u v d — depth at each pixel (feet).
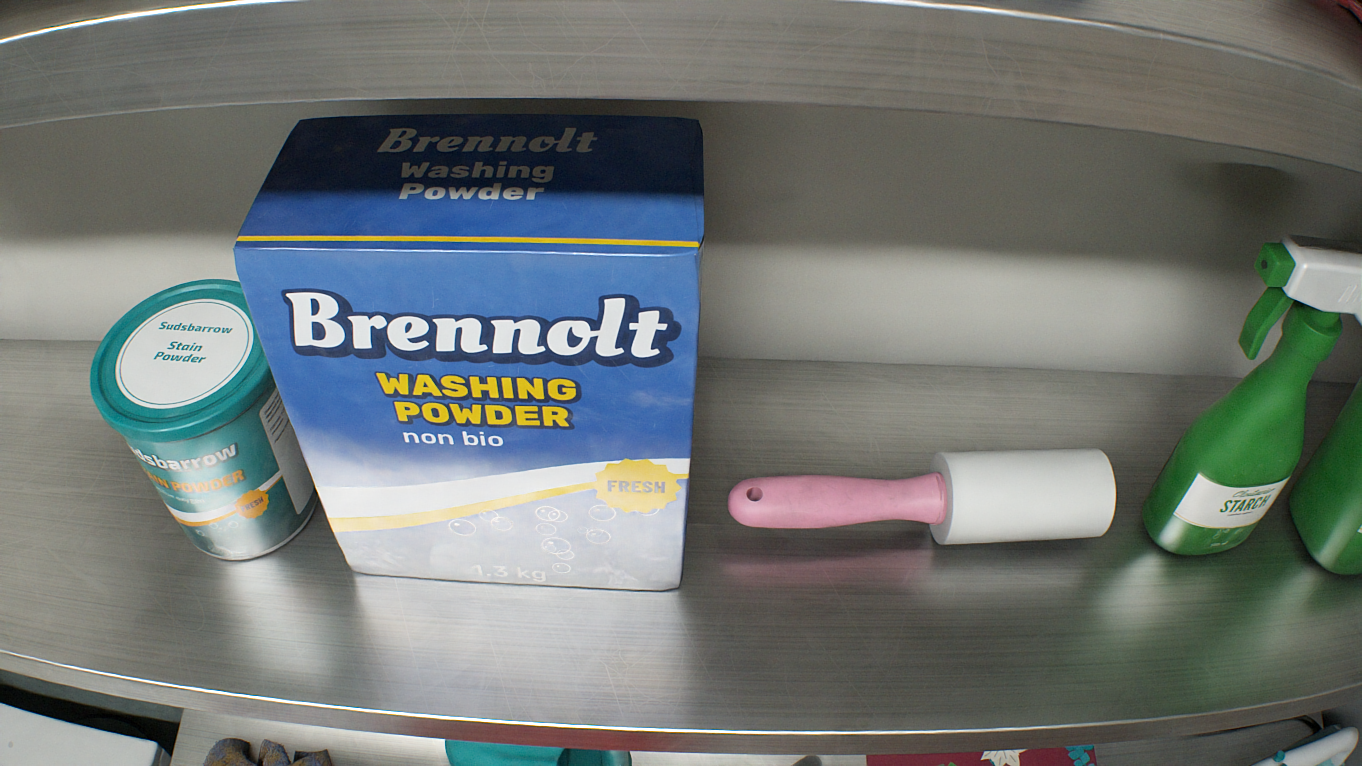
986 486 1.727
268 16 0.695
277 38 0.710
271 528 1.768
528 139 1.379
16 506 1.862
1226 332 2.035
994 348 2.111
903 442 2.006
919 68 0.713
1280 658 1.627
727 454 1.985
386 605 1.745
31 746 3.294
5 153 1.789
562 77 0.734
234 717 3.382
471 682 1.647
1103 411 2.062
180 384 1.543
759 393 2.095
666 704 1.624
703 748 1.639
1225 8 0.717
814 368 2.144
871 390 2.102
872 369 2.143
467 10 0.694
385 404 1.429
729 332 2.112
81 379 2.115
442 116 1.426
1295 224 1.794
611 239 1.229
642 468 1.514
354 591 1.763
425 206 1.278
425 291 1.264
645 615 1.740
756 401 2.080
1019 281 1.968
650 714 1.611
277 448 1.679
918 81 0.721
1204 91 0.699
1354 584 1.723
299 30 0.705
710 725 1.598
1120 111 0.723
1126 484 1.927
